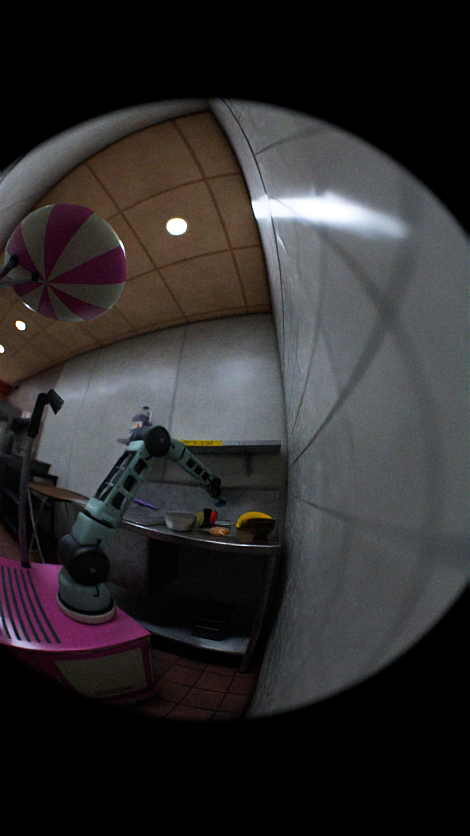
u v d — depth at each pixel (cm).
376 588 6.4
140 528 73.8
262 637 60.5
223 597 93.9
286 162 9.4
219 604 70.3
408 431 8.3
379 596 5.4
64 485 170.6
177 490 131.6
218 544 63.0
